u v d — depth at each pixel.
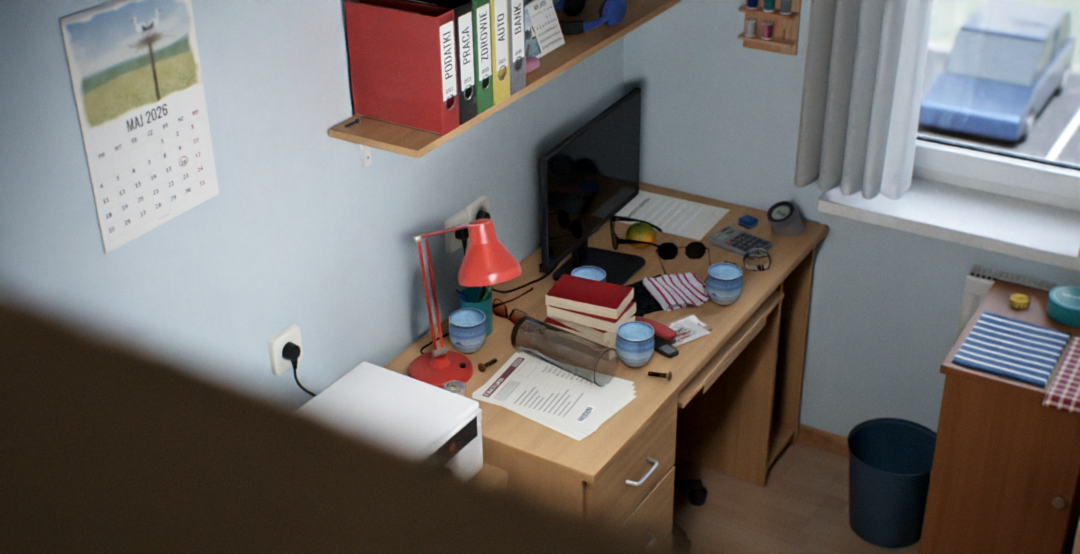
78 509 0.280
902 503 3.518
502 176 3.406
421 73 2.654
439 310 3.304
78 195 2.240
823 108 3.423
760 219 3.715
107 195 2.290
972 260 3.513
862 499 3.576
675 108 3.804
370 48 2.698
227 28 2.443
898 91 3.289
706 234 3.643
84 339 0.341
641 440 2.924
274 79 2.585
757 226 3.678
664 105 3.820
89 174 2.249
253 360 2.737
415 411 2.730
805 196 3.699
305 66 2.653
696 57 3.699
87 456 0.297
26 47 2.080
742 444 3.839
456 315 3.140
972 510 3.143
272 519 0.276
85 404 0.315
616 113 3.360
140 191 2.353
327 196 2.814
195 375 0.325
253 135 2.572
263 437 0.301
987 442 3.045
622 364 3.081
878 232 3.625
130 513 0.279
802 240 3.600
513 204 3.489
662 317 3.262
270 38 2.547
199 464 0.293
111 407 0.313
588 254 3.527
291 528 0.273
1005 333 3.116
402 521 0.275
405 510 0.278
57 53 2.133
